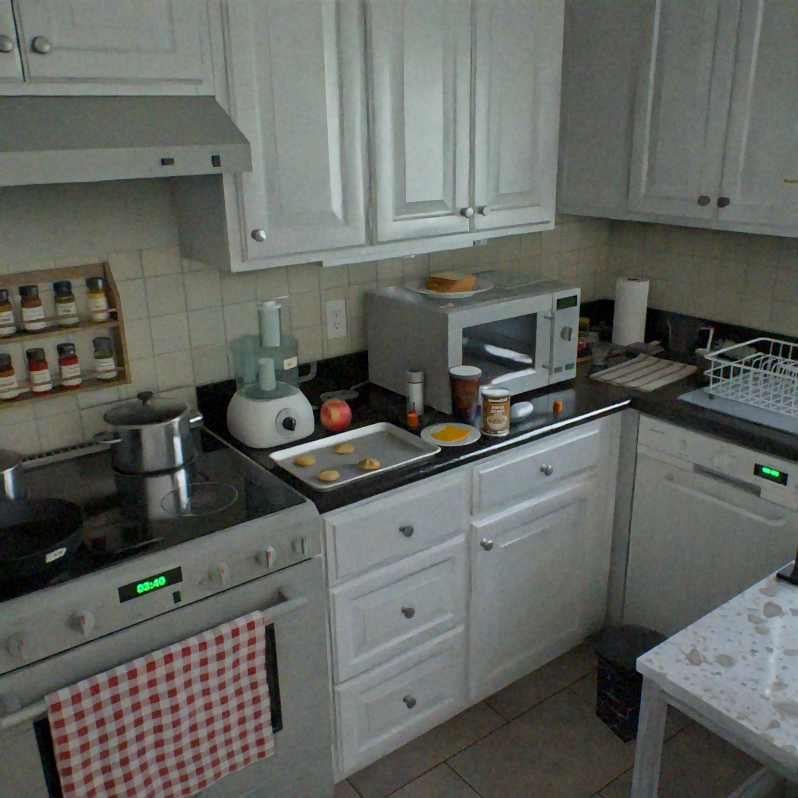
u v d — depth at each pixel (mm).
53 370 1939
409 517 1923
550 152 2308
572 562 2388
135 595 1506
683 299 2845
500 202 2249
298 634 1772
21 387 1850
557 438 2201
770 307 2590
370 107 1920
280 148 1801
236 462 1929
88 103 1538
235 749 1662
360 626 1924
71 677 1468
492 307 2172
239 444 2042
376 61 1889
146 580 1512
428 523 1968
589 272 3038
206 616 1612
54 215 1855
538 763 2206
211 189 1818
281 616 1729
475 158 2147
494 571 2180
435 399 2208
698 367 2442
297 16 1744
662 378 2468
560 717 2373
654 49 2378
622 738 2276
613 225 3021
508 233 2319
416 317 2197
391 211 2027
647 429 2318
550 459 2192
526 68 2173
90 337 1972
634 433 2388
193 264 2083
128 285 1995
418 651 2072
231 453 1982
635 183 2528
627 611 2544
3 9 1413
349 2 1808
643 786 1492
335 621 1868
